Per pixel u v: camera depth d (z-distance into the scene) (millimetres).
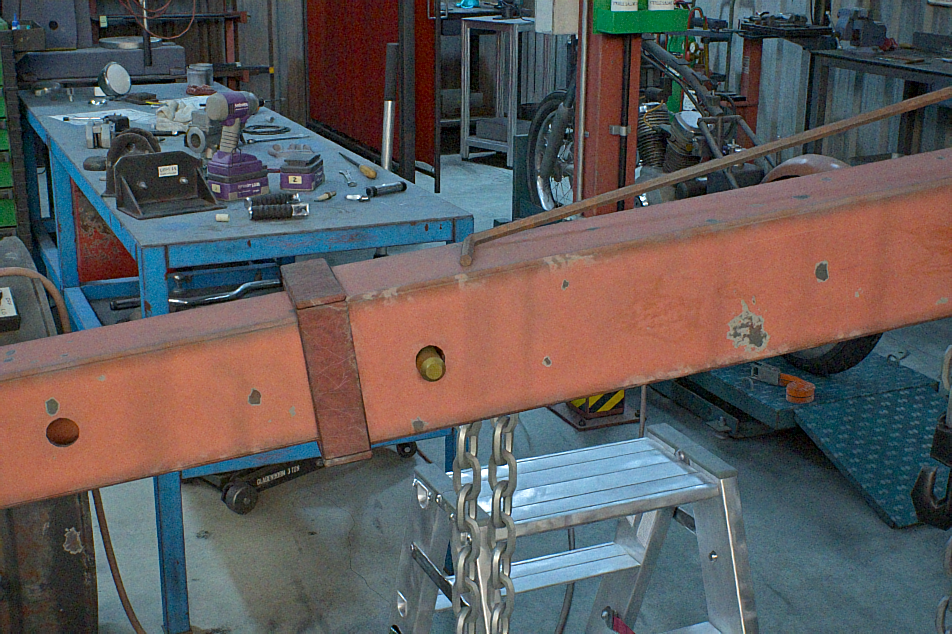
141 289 2681
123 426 777
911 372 4064
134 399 774
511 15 7961
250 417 795
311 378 785
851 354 3841
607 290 822
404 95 6723
